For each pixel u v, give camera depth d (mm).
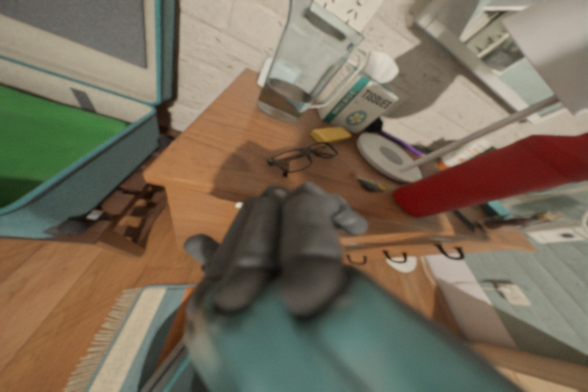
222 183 174
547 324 882
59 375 458
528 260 1008
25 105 336
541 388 647
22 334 472
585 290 834
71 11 297
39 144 320
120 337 534
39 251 576
